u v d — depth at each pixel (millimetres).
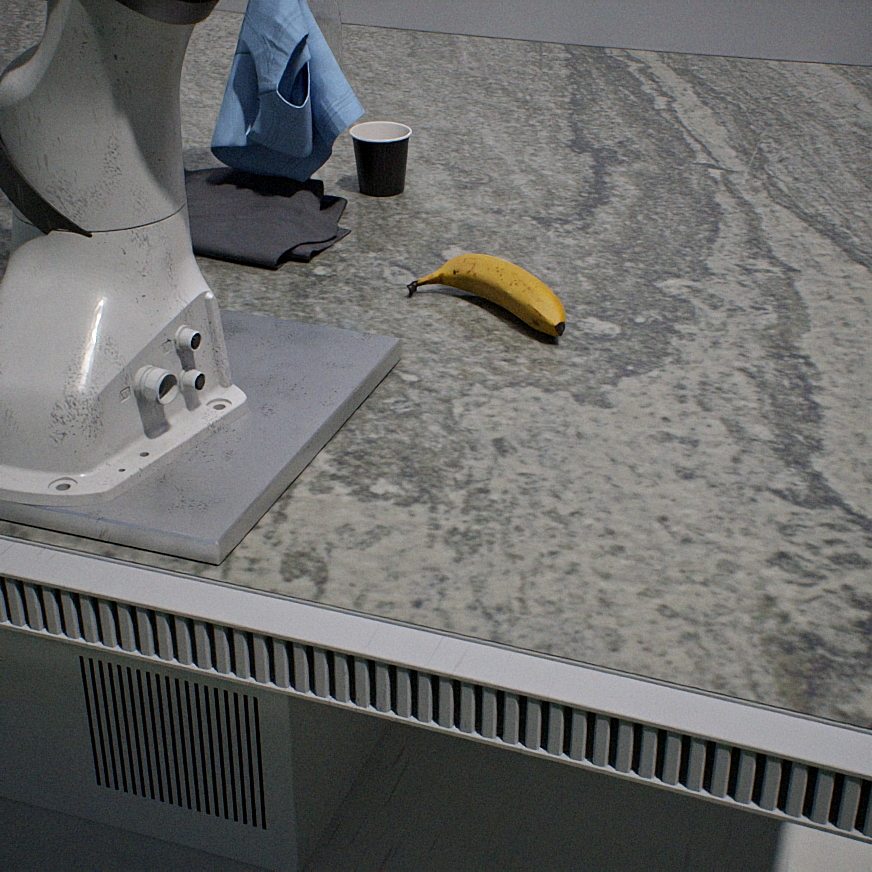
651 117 1633
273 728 1279
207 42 1923
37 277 892
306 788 1339
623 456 951
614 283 1211
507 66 1829
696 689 740
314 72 1281
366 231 1318
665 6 1860
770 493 909
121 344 880
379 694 780
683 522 879
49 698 1365
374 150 1371
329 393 992
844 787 700
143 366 896
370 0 1995
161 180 887
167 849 1399
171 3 799
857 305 1169
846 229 1319
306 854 1373
